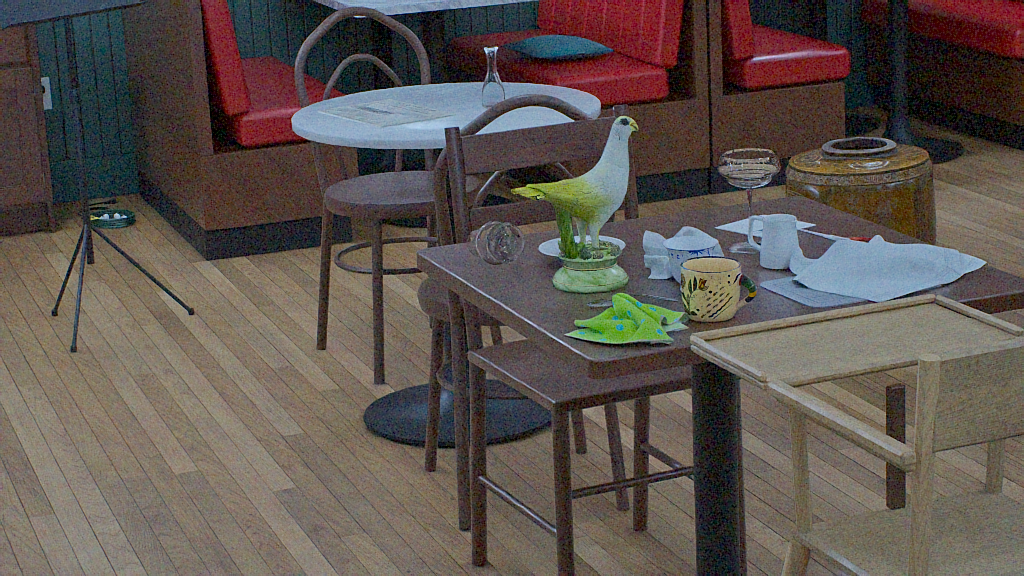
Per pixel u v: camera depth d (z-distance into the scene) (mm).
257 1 7890
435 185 4310
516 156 4155
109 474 4933
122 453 5071
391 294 6347
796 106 7440
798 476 2867
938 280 3346
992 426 2599
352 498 4705
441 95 5210
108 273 6755
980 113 8052
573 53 7389
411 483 4778
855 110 8790
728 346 3004
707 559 3614
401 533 4490
